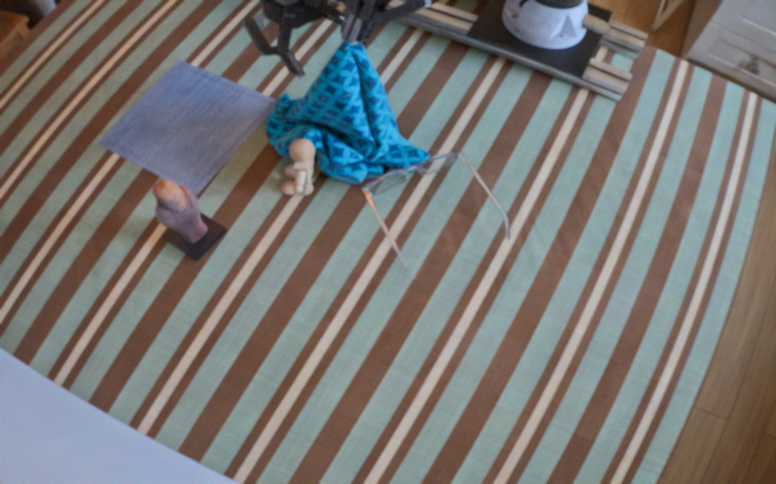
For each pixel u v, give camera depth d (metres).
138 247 0.846
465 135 0.922
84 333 0.796
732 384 1.528
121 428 0.701
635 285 0.837
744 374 1.539
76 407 0.669
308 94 0.780
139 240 0.850
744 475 1.428
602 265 0.848
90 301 0.814
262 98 0.940
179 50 0.980
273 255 0.845
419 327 0.811
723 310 0.824
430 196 0.883
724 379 1.534
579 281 0.839
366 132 0.826
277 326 0.808
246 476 0.731
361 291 0.828
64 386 0.766
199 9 1.017
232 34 0.993
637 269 0.847
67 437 0.475
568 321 0.817
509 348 0.802
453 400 0.775
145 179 0.886
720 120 0.951
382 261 0.845
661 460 0.743
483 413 0.769
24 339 0.789
